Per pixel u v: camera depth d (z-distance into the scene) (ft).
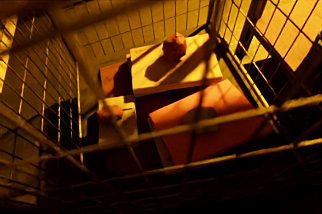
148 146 2.431
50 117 4.075
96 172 2.527
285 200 2.308
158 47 2.813
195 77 2.398
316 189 1.720
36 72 4.927
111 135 2.512
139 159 2.387
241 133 1.942
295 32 2.529
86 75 0.288
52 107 4.191
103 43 4.674
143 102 2.752
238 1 4.021
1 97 4.884
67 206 3.085
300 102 0.401
